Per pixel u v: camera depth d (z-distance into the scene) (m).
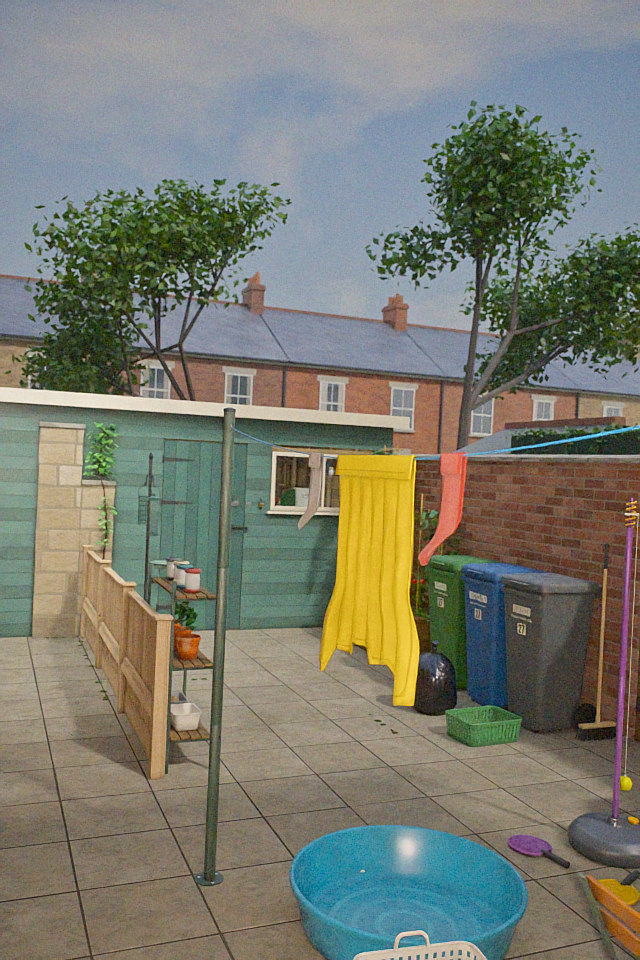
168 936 2.994
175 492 8.290
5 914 3.089
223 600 3.376
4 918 3.062
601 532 5.873
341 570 2.254
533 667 5.536
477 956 2.556
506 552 6.932
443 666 5.877
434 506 8.075
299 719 5.632
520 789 4.554
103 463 7.934
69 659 7.006
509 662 5.781
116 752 4.841
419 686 5.861
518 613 5.674
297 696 6.196
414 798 4.366
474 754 5.088
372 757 4.958
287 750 5.010
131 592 5.516
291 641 8.133
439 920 3.169
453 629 6.502
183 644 4.650
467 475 7.542
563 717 5.586
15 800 4.108
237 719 5.574
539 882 3.520
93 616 7.121
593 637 5.908
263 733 5.305
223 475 3.368
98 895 3.252
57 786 4.310
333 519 8.942
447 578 6.554
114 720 5.435
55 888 3.290
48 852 3.587
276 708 5.863
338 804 4.241
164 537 8.264
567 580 5.562
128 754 4.817
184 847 3.688
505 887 3.211
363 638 2.111
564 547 6.242
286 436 8.708
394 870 3.504
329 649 2.283
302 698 6.156
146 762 4.707
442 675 5.829
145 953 2.884
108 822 3.908
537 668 5.501
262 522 8.643
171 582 5.014
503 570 6.003
